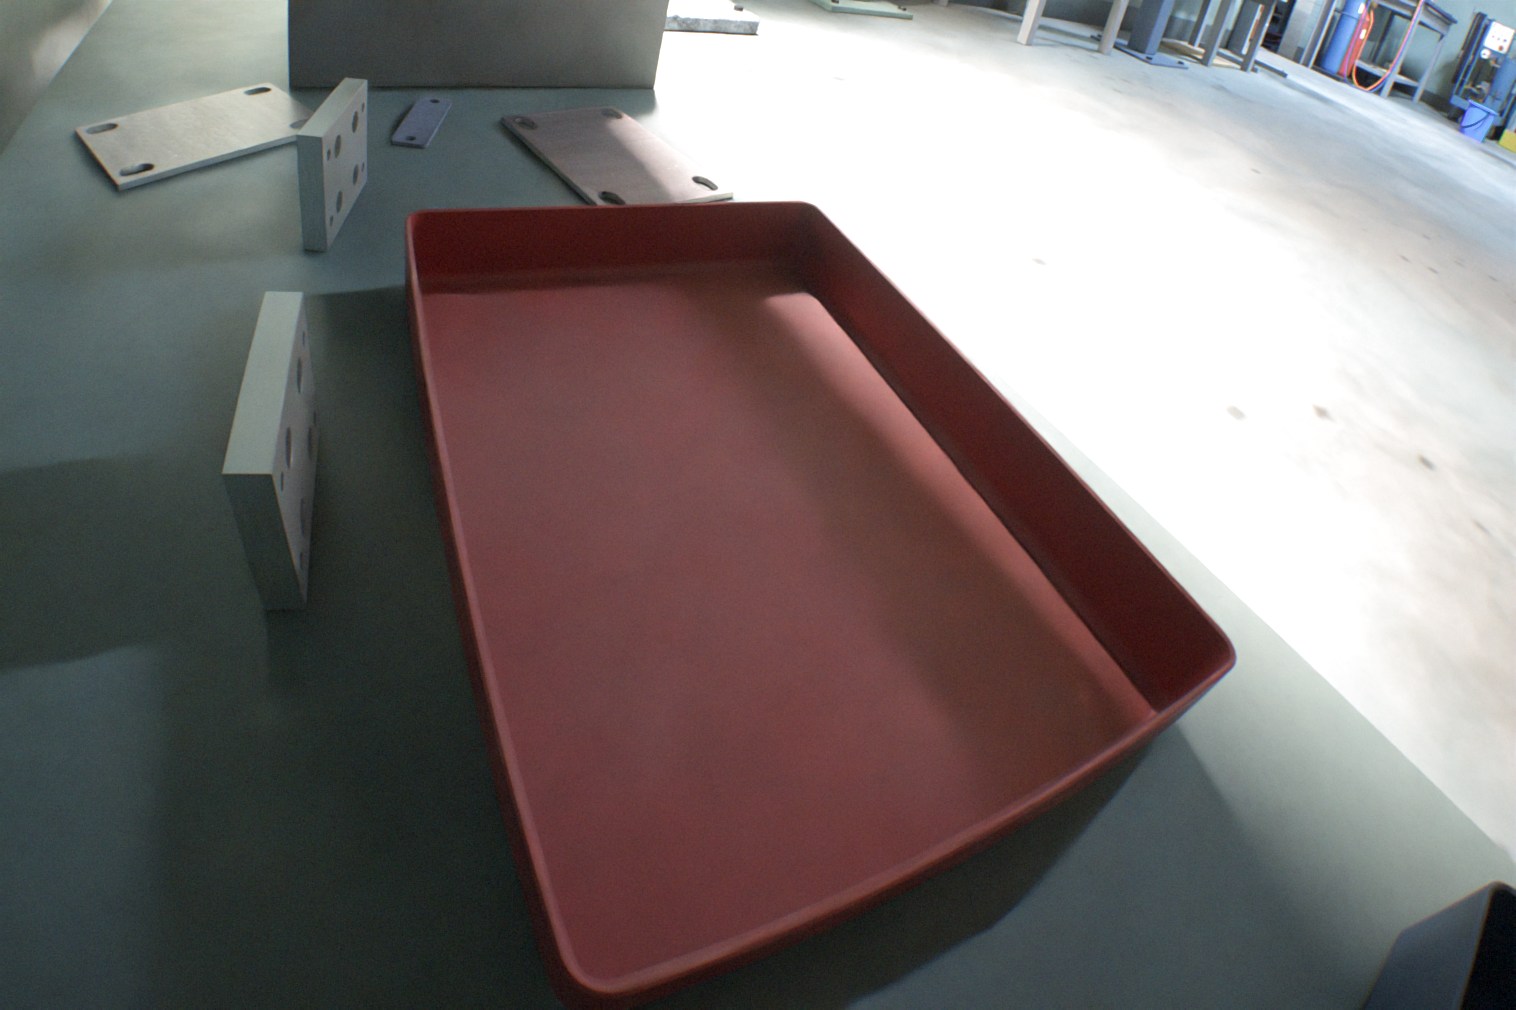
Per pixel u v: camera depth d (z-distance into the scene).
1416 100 5.387
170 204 0.442
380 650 0.233
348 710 0.211
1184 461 0.672
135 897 0.139
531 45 0.717
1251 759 0.229
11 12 0.538
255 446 0.212
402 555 0.271
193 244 0.412
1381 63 6.049
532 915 0.157
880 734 0.234
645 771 0.212
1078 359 0.811
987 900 0.184
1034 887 0.187
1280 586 0.529
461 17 0.675
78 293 0.349
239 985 0.129
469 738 0.213
